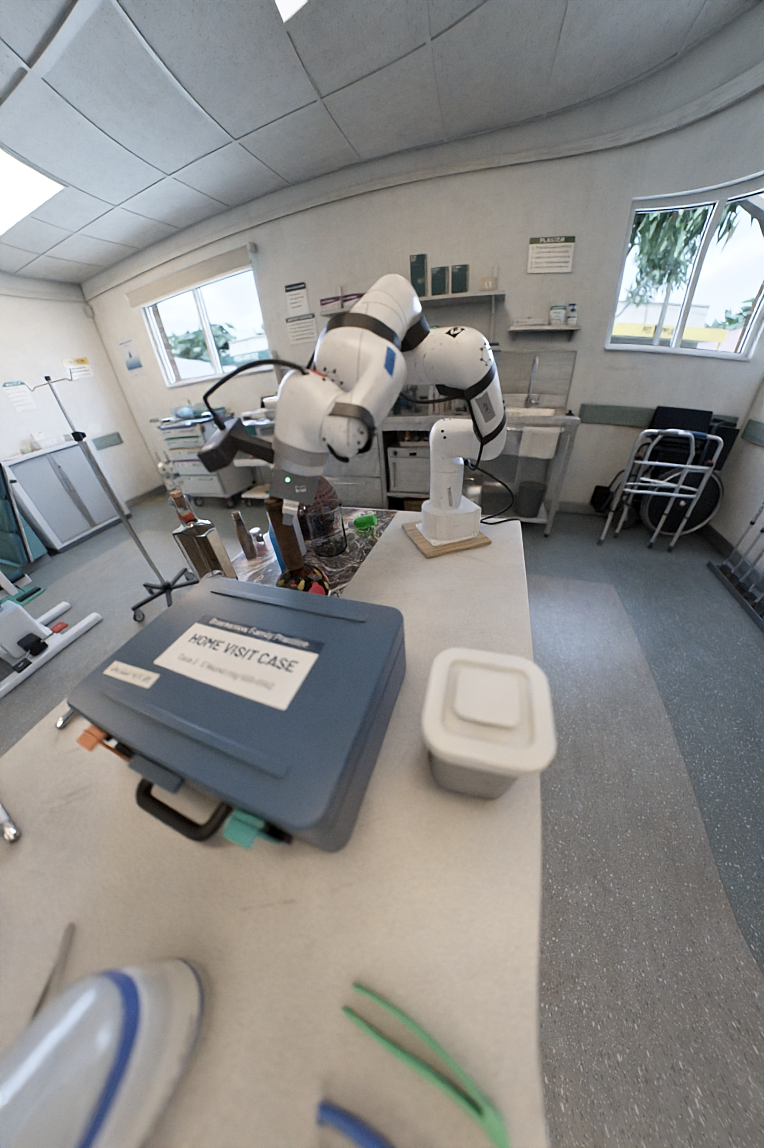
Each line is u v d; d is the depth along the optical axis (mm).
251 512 3124
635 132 1197
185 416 2951
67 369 2698
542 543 2231
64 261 2113
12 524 1297
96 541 2871
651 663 1293
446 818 293
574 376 2039
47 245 1863
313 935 220
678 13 1007
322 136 1344
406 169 1562
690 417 1783
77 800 306
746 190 1226
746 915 593
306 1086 153
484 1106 141
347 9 895
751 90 1088
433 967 199
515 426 1903
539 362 2059
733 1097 449
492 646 478
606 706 1152
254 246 2053
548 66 1066
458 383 430
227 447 339
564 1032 497
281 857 270
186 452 2927
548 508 2696
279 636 358
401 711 397
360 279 2052
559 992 544
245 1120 147
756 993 513
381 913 232
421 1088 151
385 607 390
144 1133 137
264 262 2126
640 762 961
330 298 1989
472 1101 145
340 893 246
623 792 893
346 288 2114
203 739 253
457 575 642
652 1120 435
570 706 1170
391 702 374
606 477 2383
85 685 307
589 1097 446
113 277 2461
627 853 755
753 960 542
